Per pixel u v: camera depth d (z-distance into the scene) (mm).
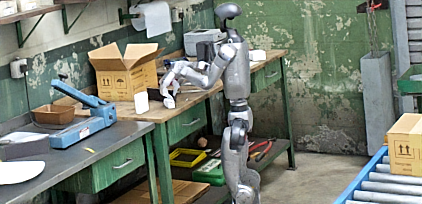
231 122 3850
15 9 3639
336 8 5177
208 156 4986
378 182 3065
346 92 5224
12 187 2938
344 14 5152
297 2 5328
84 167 3167
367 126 4902
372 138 4895
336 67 5238
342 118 5267
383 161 3346
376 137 4879
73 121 3844
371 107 4869
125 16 4649
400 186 3002
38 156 3308
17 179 2973
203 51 4995
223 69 3724
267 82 4826
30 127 3829
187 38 5208
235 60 3760
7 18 3473
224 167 3796
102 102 3646
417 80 3609
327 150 5363
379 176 3149
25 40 3874
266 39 5502
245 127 3826
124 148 3457
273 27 5458
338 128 5294
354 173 4910
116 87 4163
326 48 5258
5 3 3575
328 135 5343
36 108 3969
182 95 4119
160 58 5010
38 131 3731
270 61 4825
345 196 2948
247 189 3794
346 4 5134
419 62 4865
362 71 4868
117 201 4257
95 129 3545
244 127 3817
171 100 3879
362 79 4875
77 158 3210
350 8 5123
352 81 5188
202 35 5356
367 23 5073
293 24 5369
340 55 5209
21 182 2985
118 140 3405
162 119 3701
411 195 2970
